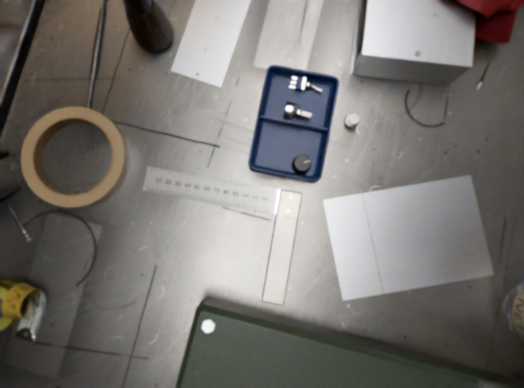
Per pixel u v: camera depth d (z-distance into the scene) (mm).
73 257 450
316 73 452
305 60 472
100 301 445
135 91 469
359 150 461
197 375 389
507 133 463
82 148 462
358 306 444
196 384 388
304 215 454
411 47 416
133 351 439
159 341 440
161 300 445
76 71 471
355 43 472
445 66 420
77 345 440
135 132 464
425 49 416
